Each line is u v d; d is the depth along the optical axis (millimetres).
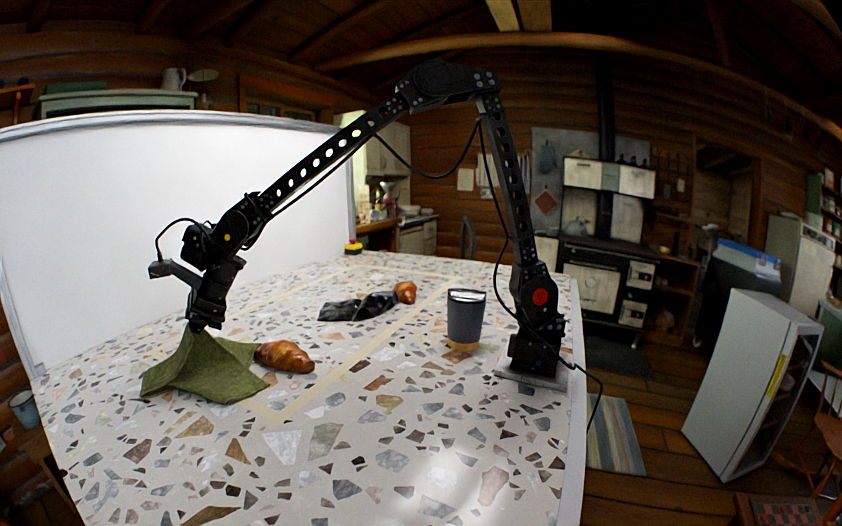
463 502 358
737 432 864
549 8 1108
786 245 1217
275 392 593
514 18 1329
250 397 579
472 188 3111
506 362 629
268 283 1286
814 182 821
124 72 1075
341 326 859
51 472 950
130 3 863
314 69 2270
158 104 1150
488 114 432
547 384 556
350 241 1700
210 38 1450
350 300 1013
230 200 1129
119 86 1082
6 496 882
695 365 1873
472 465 412
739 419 864
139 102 1063
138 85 1165
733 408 915
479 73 389
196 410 542
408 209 2965
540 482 369
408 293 990
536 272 512
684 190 1988
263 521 343
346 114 2470
